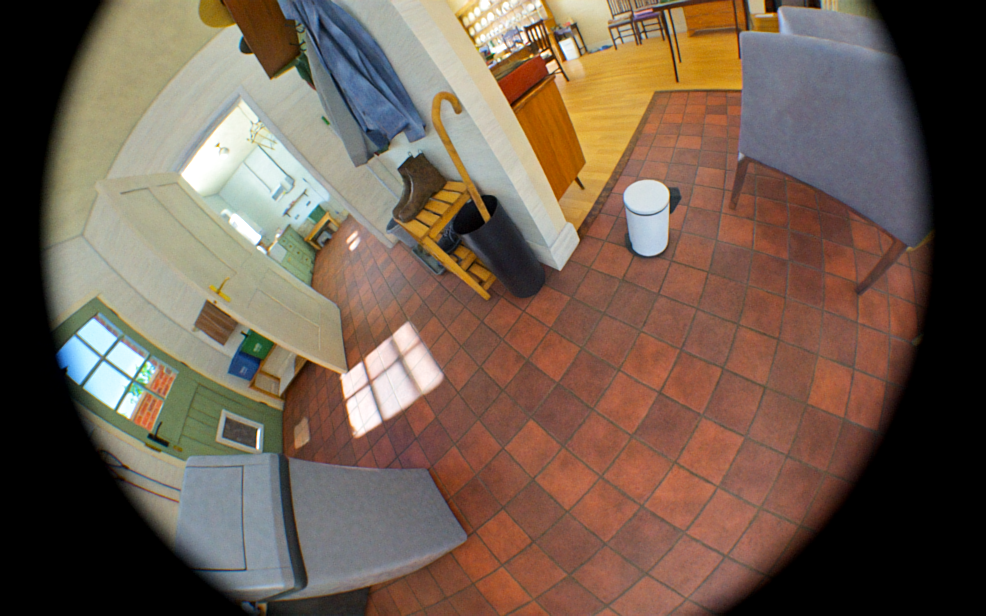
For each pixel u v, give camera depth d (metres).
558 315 0.906
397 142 1.225
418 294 1.498
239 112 1.927
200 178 1.987
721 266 0.619
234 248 1.175
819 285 0.312
